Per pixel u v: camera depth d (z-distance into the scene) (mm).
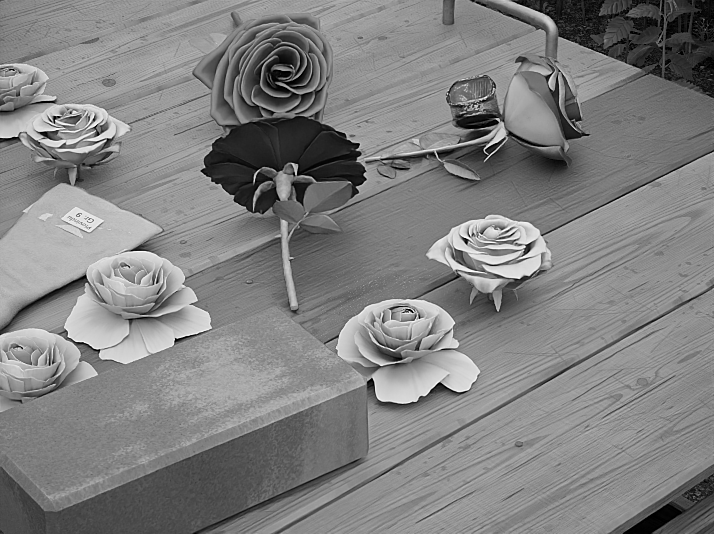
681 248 1460
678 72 3500
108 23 1854
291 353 1205
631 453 1227
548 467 1213
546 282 1416
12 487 1103
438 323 1304
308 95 1611
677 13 3440
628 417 1262
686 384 1296
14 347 1258
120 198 1534
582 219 1501
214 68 1617
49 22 1856
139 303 1331
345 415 1184
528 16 1754
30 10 1882
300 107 1604
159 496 1114
